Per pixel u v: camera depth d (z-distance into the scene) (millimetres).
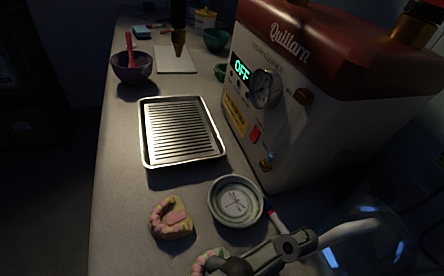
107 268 233
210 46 750
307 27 204
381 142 332
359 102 199
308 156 258
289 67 235
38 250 892
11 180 1106
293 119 242
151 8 1055
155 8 1074
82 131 1483
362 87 176
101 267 232
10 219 957
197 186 339
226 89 433
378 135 298
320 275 266
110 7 1086
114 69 465
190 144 376
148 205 301
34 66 1132
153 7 1056
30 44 1061
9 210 987
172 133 389
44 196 1085
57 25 1049
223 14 1087
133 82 496
